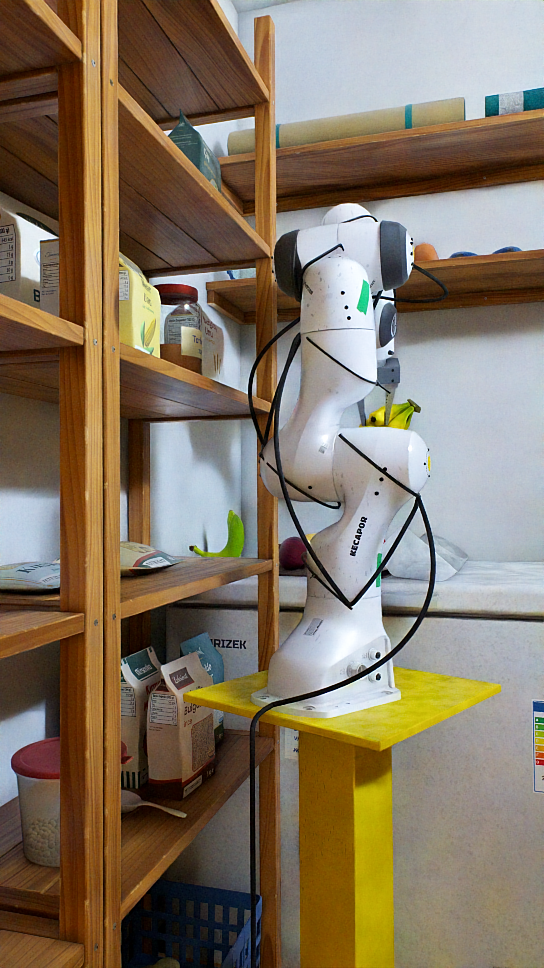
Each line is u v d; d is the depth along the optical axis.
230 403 1.266
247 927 1.306
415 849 1.417
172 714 1.127
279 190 2.081
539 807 1.354
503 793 1.372
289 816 1.489
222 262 1.453
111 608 0.821
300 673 0.994
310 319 1.052
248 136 1.923
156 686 1.233
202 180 1.098
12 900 0.852
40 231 1.025
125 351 0.864
